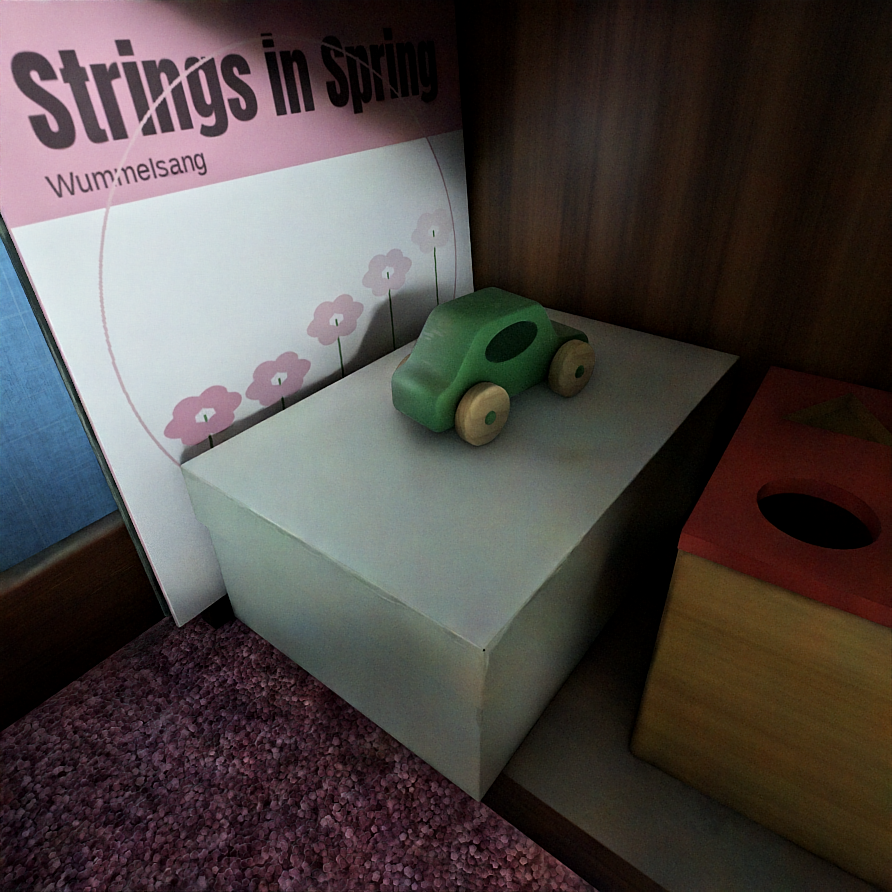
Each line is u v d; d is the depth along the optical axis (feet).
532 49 1.371
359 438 1.123
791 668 0.766
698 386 1.251
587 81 1.331
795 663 0.759
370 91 1.286
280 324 1.259
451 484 1.009
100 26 0.888
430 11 1.356
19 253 0.886
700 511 0.792
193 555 1.238
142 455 1.101
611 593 1.185
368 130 1.307
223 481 1.027
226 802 1.242
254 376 1.242
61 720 1.389
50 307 0.930
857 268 1.184
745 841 0.913
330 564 0.887
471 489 0.997
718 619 0.793
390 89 1.325
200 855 1.161
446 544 0.894
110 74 0.913
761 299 1.313
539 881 1.115
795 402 1.005
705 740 0.908
